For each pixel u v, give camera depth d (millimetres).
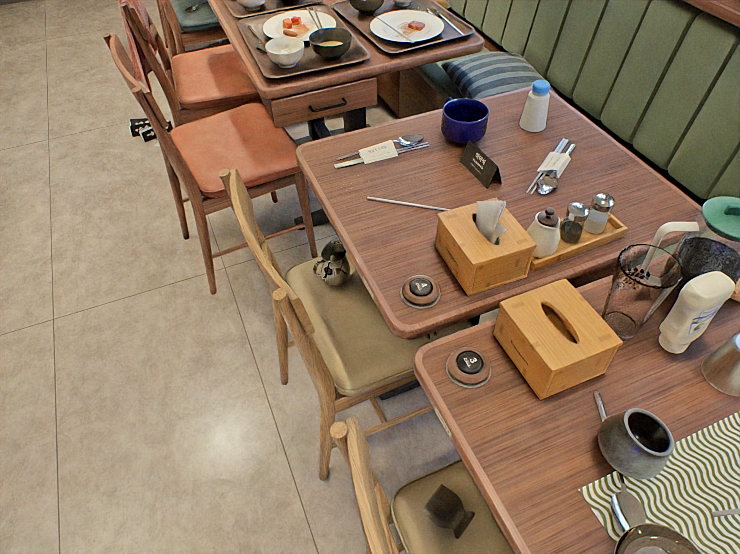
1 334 1826
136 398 1650
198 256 2057
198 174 1653
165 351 1765
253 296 1917
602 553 666
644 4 1526
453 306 933
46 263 2048
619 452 693
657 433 726
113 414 1616
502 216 963
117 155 2514
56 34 3416
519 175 1175
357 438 714
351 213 1102
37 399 1655
